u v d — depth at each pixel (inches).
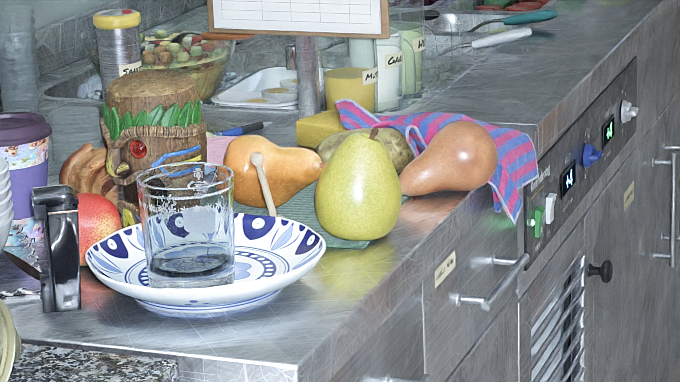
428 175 68.64
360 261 62.03
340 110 76.71
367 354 60.78
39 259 63.65
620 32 98.53
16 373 49.03
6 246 65.28
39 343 56.08
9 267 62.91
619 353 104.74
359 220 62.92
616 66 95.32
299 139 77.27
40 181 64.98
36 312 58.29
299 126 77.08
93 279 61.28
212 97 86.81
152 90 62.61
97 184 68.60
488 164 68.60
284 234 62.34
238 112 83.95
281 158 66.84
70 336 56.02
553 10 100.11
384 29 78.45
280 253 61.49
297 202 68.92
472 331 73.43
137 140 62.86
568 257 89.92
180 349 54.56
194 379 54.38
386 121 72.33
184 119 63.04
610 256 100.21
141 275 59.93
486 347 75.74
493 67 91.20
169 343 55.09
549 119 81.43
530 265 81.78
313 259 58.29
